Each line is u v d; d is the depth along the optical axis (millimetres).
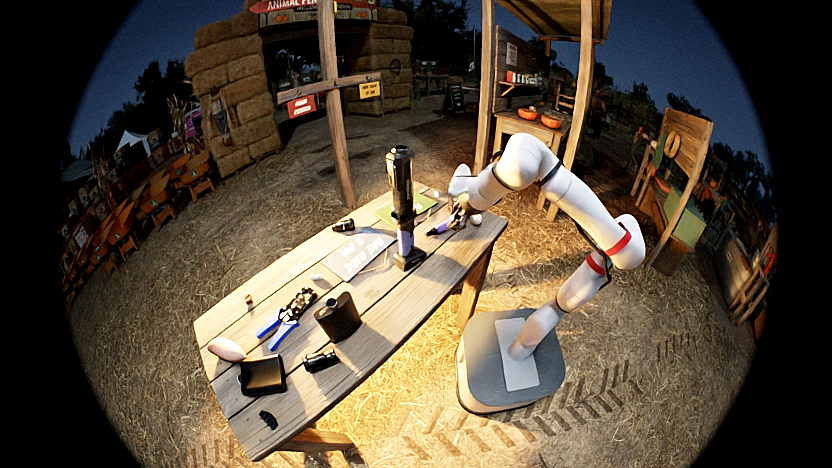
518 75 1854
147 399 455
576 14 1459
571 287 516
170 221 2313
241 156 3199
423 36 17049
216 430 607
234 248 1844
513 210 2207
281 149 4056
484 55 1607
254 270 1640
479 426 839
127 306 1001
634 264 335
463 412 908
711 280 1074
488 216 867
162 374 711
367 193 2490
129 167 4477
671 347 821
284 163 3406
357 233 793
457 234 792
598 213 339
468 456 714
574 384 915
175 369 803
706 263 1295
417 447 770
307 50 33439
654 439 367
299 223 2118
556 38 2615
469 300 1096
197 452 404
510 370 804
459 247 744
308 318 546
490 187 446
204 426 587
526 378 764
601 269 444
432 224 836
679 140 1056
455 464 685
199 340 431
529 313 1021
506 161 359
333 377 429
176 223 2253
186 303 1281
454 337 1255
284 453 650
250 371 386
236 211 2360
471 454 721
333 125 1739
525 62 2129
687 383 508
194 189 2595
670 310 1066
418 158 3191
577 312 1289
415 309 575
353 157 3323
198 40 1456
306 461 645
